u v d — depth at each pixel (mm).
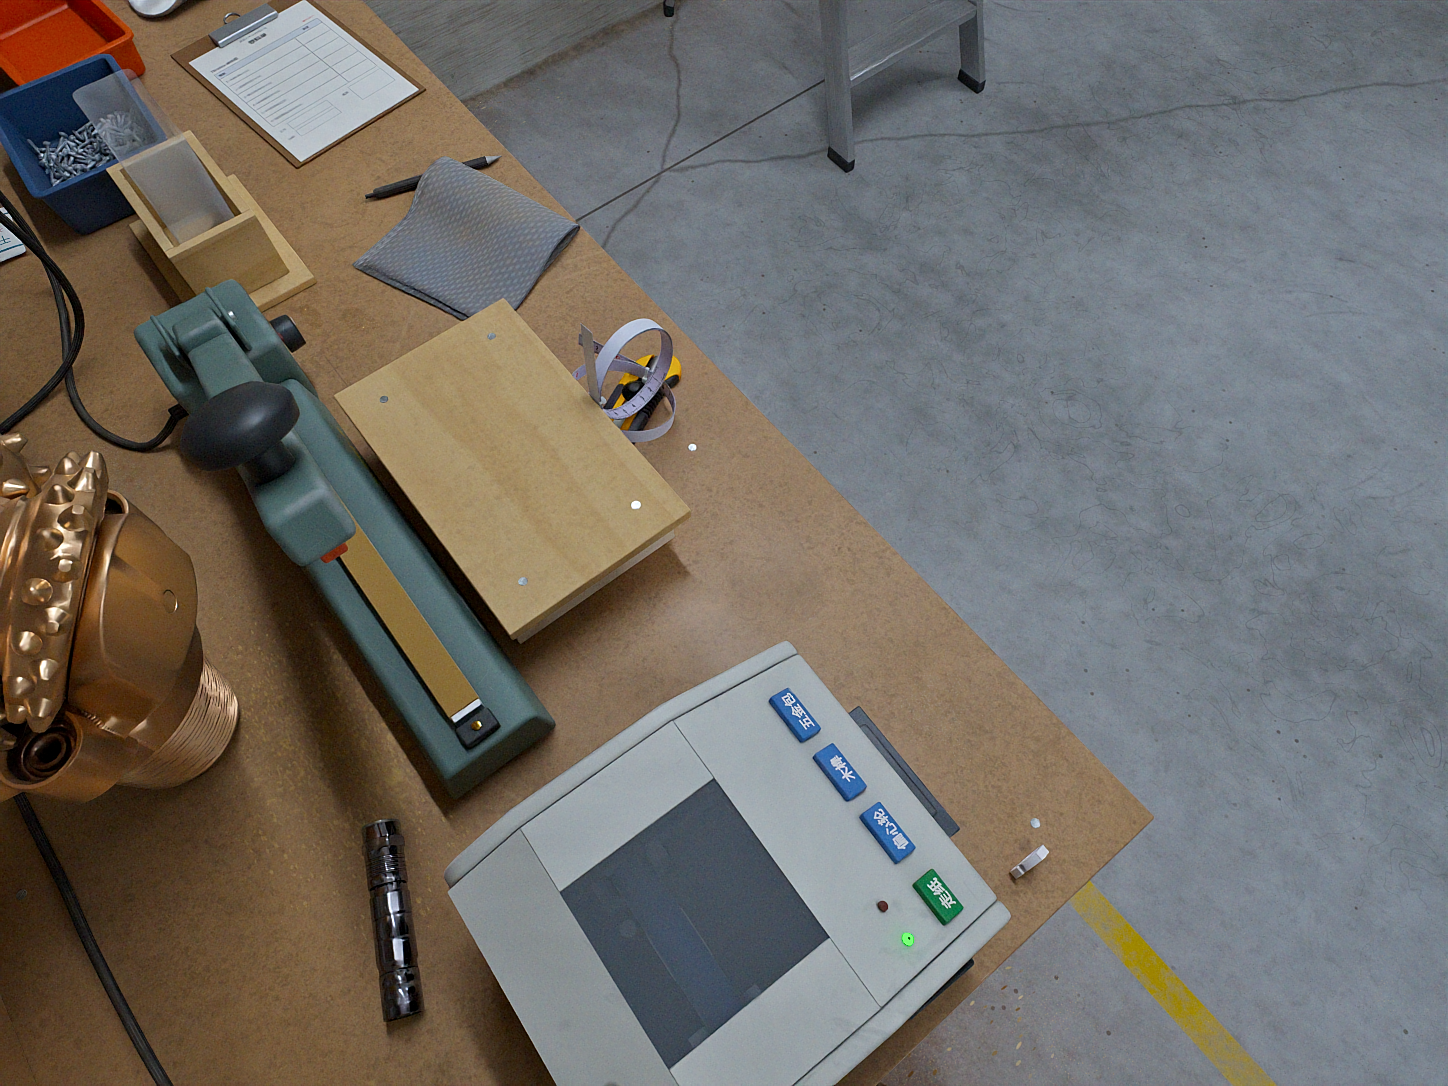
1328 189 2127
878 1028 463
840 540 768
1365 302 1985
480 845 511
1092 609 1687
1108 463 1819
